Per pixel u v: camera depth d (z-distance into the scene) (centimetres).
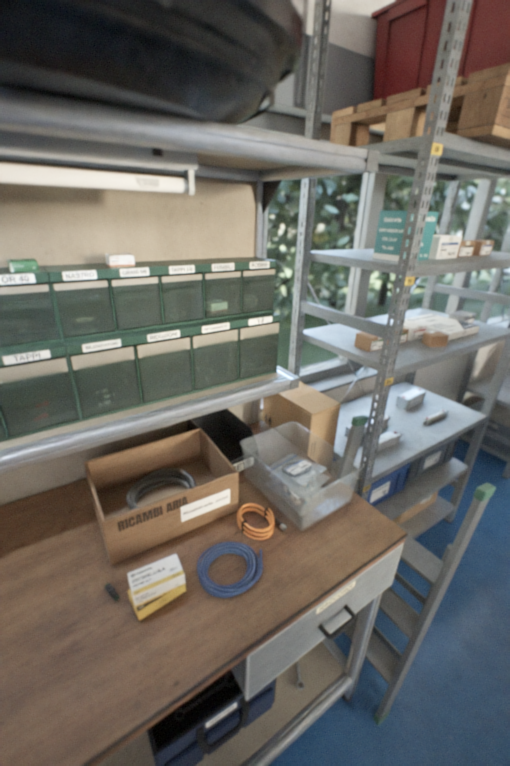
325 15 111.0
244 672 77.5
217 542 94.0
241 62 49.5
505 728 131.0
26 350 80.9
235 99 54.7
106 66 40.8
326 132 142.9
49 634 72.6
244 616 76.8
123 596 80.1
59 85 43.3
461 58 107.0
